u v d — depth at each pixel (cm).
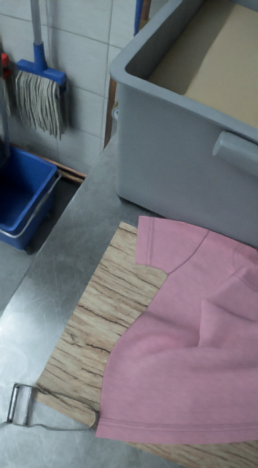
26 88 98.0
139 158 39.2
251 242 44.2
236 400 39.0
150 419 37.1
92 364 39.5
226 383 39.9
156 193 44.4
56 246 45.6
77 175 146.3
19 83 98.4
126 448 35.6
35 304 41.9
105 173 51.7
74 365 39.2
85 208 48.6
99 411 36.9
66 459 34.3
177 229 48.4
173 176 39.4
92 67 91.7
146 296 44.0
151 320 40.4
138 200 48.2
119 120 35.2
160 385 39.0
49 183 121.9
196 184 38.7
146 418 37.2
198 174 36.9
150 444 36.0
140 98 30.6
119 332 41.6
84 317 41.9
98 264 45.1
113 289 43.9
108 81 94.1
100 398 37.6
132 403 37.8
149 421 37.0
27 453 34.1
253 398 39.3
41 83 94.5
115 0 70.0
